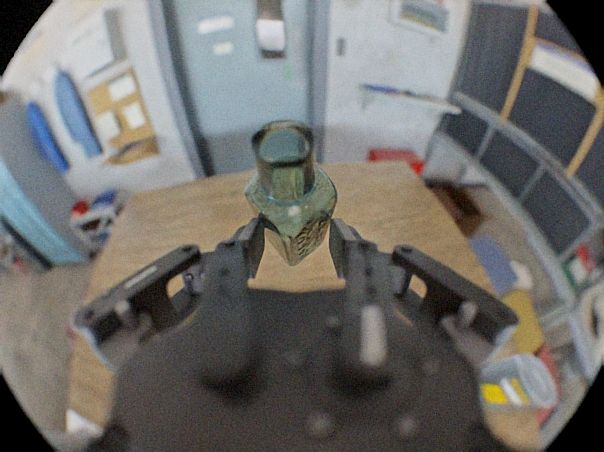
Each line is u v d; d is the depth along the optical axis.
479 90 0.813
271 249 0.529
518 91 0.534
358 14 0.729
